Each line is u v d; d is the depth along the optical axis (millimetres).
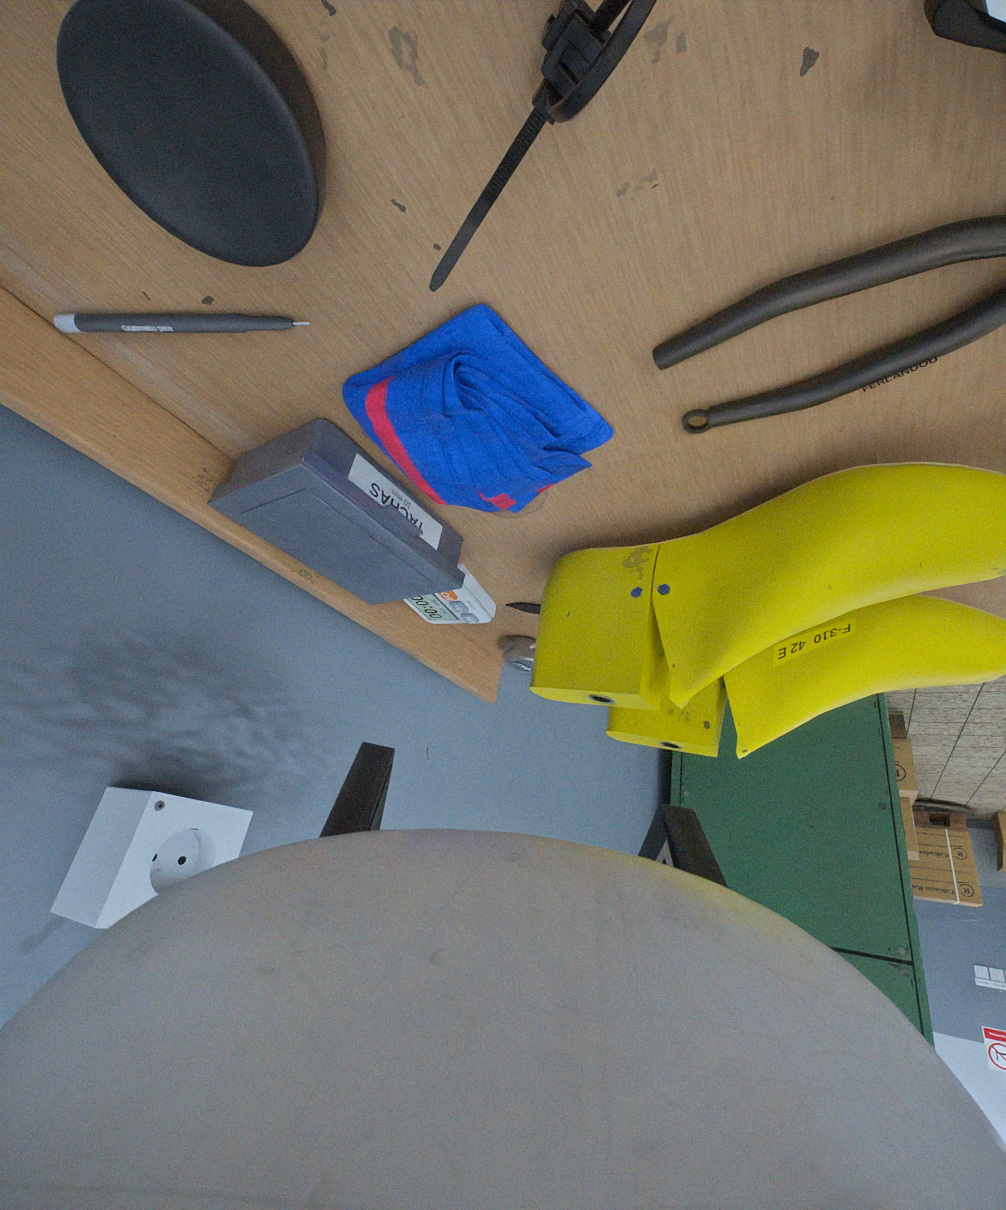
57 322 289
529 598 510
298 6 173
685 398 283
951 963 4850
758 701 414
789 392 261
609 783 1077
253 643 447
